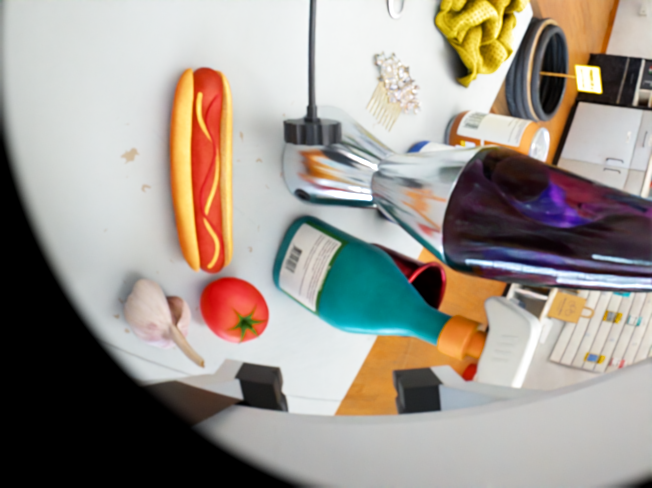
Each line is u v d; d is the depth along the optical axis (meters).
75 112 0.170
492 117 0.520
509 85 2.490
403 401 0.070
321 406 0.343
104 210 0.182
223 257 0.240
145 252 0.206
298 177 0.319
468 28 0.524
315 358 0.346
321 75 0.357
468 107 0.579
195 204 0.228
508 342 0.227
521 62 2.475
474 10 0.501
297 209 0.338
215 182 0.237
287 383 0.307
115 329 0.164
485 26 0.536
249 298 0.242
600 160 3.534
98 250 0.171
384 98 0.430
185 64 0.245
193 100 0.230
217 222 0.237
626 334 2.757
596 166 3.509
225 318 0.221
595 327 2.902
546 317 2.948
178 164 0.218
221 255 0.237
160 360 0.191
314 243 0.307
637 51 4.779
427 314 0.258
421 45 0.478
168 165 0.232
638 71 4.095
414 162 0.291
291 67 0.328
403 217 0.274
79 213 0.163
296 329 0.328
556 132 3.787
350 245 0.302
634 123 3.653
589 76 2.564
